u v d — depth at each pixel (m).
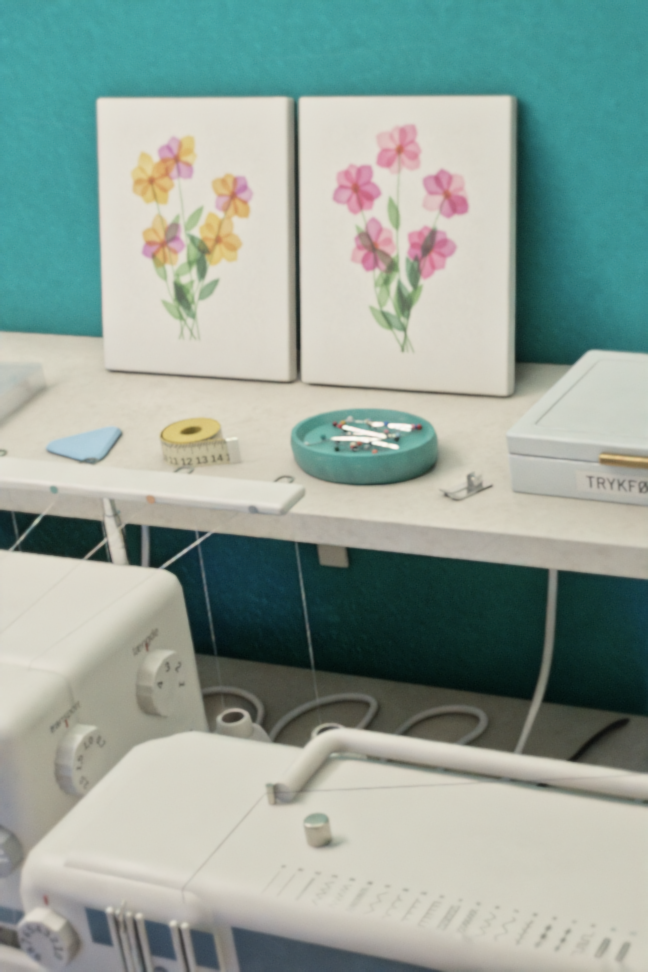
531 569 1.557
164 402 1.506
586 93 1.370
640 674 1.553
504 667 1.609
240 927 0.908
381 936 0.875
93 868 0.945
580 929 0.849
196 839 0.947
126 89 1.536
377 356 1.462
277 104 1.467
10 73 1.579
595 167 1.390
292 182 1.480
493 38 1.383
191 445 1.387
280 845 0.933
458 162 1.409
